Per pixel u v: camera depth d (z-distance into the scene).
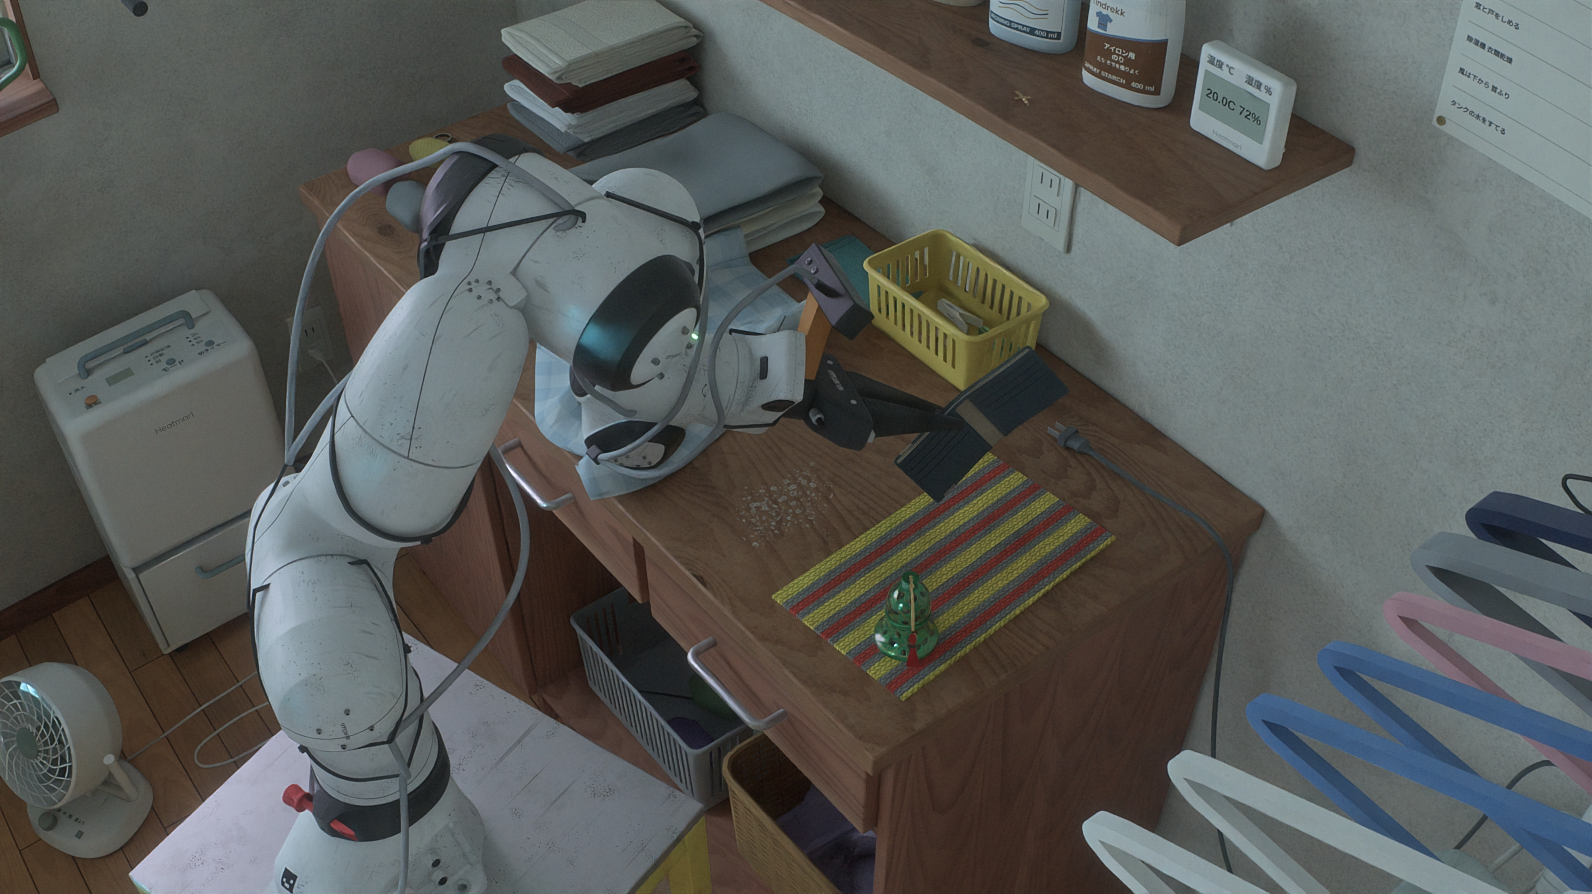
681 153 1.866
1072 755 1.667
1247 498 1.571
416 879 1.332
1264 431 1.508
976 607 1.468
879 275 1.677
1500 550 0.728
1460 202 1.167
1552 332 1.154
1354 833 0.587
